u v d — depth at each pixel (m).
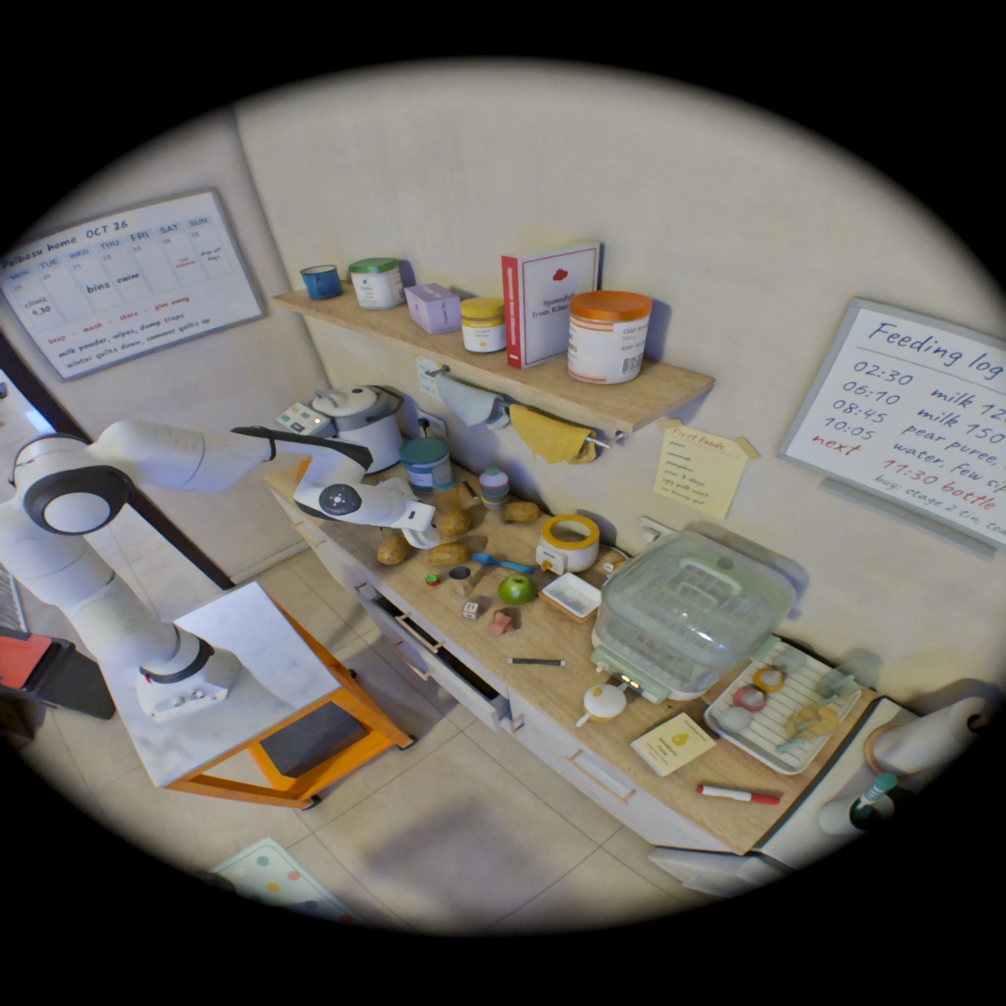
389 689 1.733
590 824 1.330
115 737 1.590
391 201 0.914
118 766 1.498
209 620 1.089
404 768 1.502
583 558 1.079
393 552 1.144
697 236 0.574
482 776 1.470
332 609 2.033
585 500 1.158
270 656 1.008
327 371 1.781
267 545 2.155
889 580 0.701
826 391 0.586
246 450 0.701
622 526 1.123
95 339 1.226
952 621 0.654
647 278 0.666
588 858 1.249
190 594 2.132
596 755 0.828
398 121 0.747
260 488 1.940
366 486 0.820
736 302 0.601
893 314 0.468
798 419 0.636
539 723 1.010
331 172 0.972
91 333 1.209
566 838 1.302
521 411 0.999
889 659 0.794
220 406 1.617
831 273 0.496
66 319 1.143
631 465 0.962
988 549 0.534
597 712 0.800
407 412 1.530
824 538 0.746
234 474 0.691
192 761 0.825
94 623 0.668
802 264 0.511
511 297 0.662
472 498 1.373
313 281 1.051
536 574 1.143
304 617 2.006
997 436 0.464
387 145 0.808
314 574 2.192
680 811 0.721
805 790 0.755
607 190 0.608
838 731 0.798
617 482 1.028
